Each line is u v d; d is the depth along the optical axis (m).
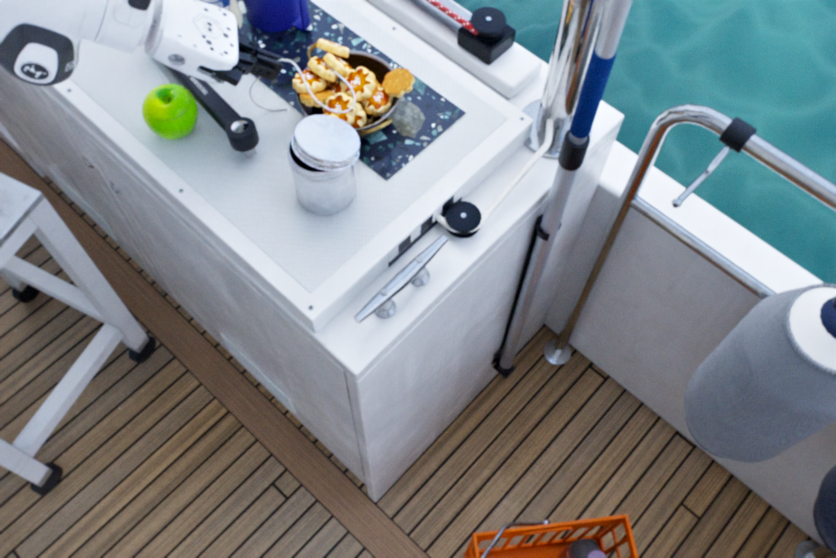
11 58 0.925
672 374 1.639
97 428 1.781
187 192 1.079
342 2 1.254
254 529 1.682
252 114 1.143
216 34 0.994
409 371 1.201
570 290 1.708
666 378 1.668
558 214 1.146
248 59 1.027
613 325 1.677
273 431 1.785
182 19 0.970
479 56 1.213
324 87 1.112
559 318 1.835
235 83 1.011
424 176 1.096
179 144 1.116
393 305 1.042
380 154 1.109
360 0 1.258
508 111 1.155
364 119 1.094
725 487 1.741
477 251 1.093
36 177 2.103
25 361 1.855
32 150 1.845
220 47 0.986
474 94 1.168
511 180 1.150
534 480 1.742
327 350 1.023
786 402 1.012
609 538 1.686
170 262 1.482
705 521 1.706
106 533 1.674
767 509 1.720
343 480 1.735
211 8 1.013
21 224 1.262
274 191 1.080
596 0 0.934
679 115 1.066
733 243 1.316
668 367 1.631
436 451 1.769
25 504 1.699
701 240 1.236
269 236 1.046
